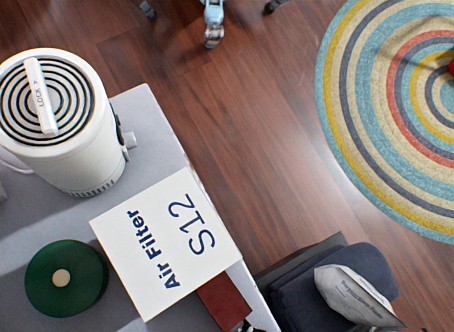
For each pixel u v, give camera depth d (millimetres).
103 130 486
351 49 1864
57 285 565
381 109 1812
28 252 646
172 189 502
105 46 1721
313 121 1760
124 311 643
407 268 1657
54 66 472
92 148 487
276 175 1681
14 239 648
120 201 682
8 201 660
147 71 1718
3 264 637
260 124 1726
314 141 1738
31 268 583
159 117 725
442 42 1935
